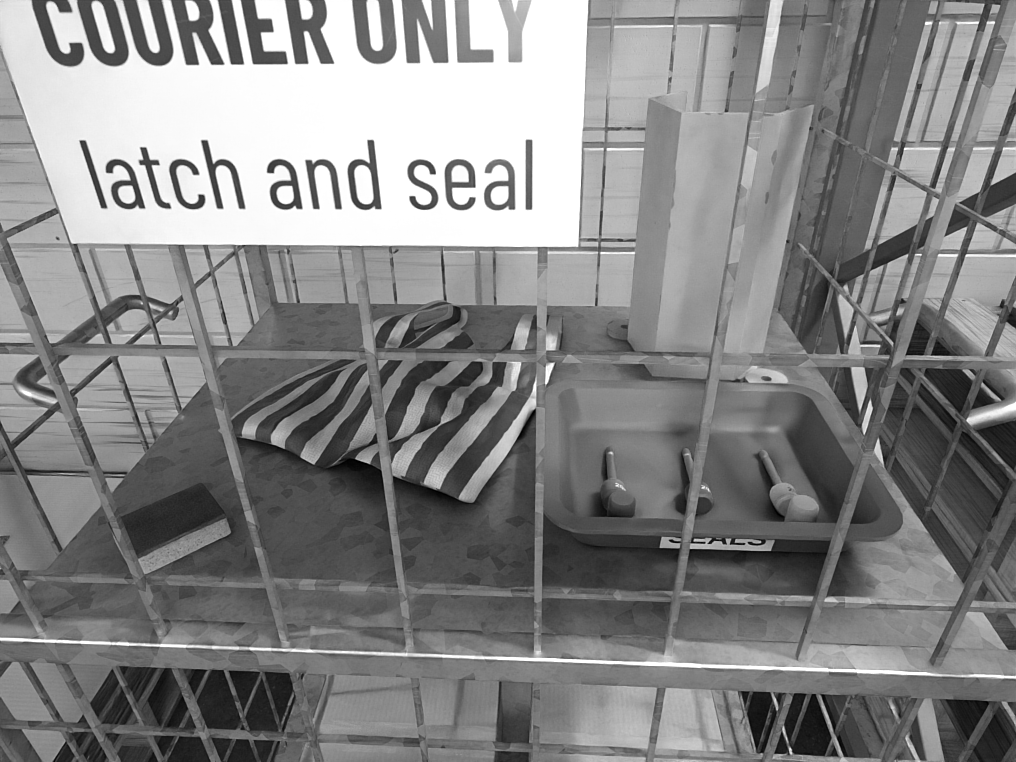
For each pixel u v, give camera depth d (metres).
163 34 0.226
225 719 1.367
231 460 0.330
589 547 0.567
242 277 0.941
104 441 1.677
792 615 0.504
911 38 1.007
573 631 0.494
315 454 0.669
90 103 0.239
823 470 0.627
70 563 0.559
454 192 0.248
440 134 0.238
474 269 1.394
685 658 0.386
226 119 0.239
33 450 1.705
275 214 0.256
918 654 0.386
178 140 0.244
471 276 1.399
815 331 1.259
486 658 0.388
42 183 1.346
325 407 0.727
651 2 1.129
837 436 0.622
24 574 0.388
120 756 1.288
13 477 1.657
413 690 0.416
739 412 0.699
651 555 0.558
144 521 0.567
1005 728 0.955
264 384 0.802
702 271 0.719
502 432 0.681
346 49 0.225
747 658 0.385
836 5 0.795
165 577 0.385
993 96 1.175
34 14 0.225
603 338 0.893
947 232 0.873
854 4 0.777
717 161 0.660
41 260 1.433
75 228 0.263
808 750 1.298
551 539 0.576
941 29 1.127
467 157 0.241
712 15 1.134
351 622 0.504
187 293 0.284
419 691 0.419
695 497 0.326
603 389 0.701
